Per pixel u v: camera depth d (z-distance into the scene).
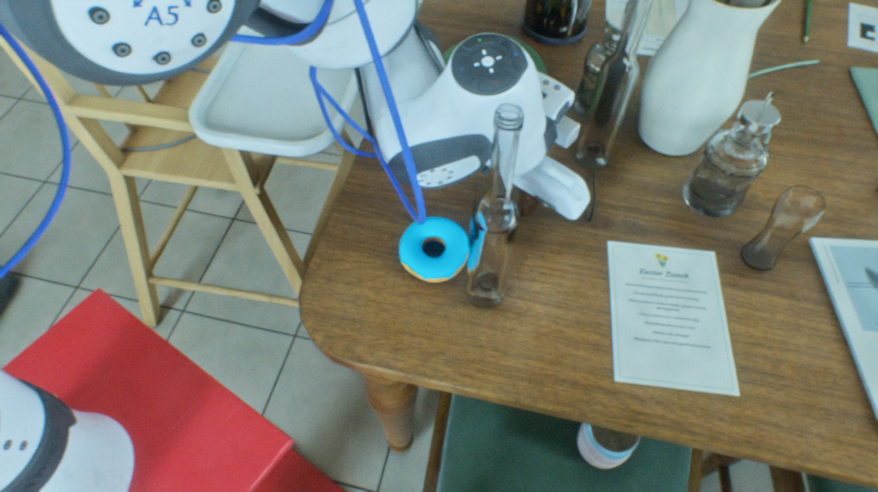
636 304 0.763
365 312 0.757
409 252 0.771
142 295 1.474
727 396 0.693
